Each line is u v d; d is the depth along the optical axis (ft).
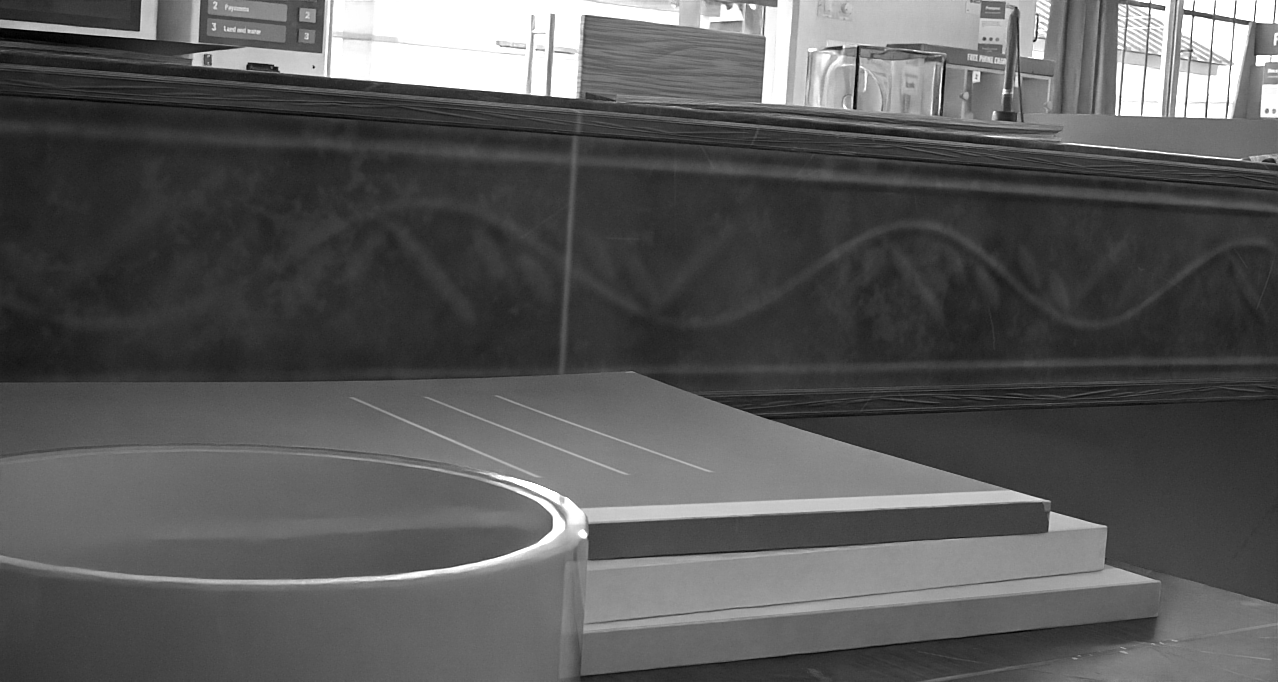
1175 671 1.136
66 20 15.581
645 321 1.934
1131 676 1.118
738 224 1.992
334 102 1.690
